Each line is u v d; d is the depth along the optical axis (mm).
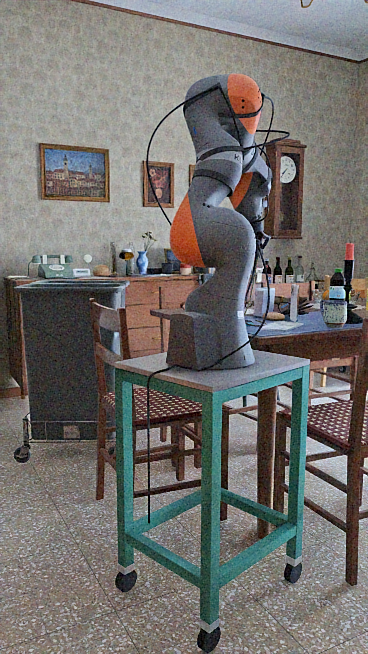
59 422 2570
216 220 1413
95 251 3870
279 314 2101
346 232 4973
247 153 1663
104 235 3884
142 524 1636
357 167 4866
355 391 1587
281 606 1565
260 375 1396
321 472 1776
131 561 1617
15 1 3391
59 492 2288
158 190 4023
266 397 1825
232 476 2452
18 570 1736
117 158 3848
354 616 1524
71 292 2454
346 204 4924
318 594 1620
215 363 1413
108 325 1866
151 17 3806
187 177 4129
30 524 2024
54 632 1457
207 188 1449
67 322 2478
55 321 2477
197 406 2009
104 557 1810
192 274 3862
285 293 3203
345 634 1453
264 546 1514
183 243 1443
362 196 4837
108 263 3929
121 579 1604
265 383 1421
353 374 2969
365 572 1730
